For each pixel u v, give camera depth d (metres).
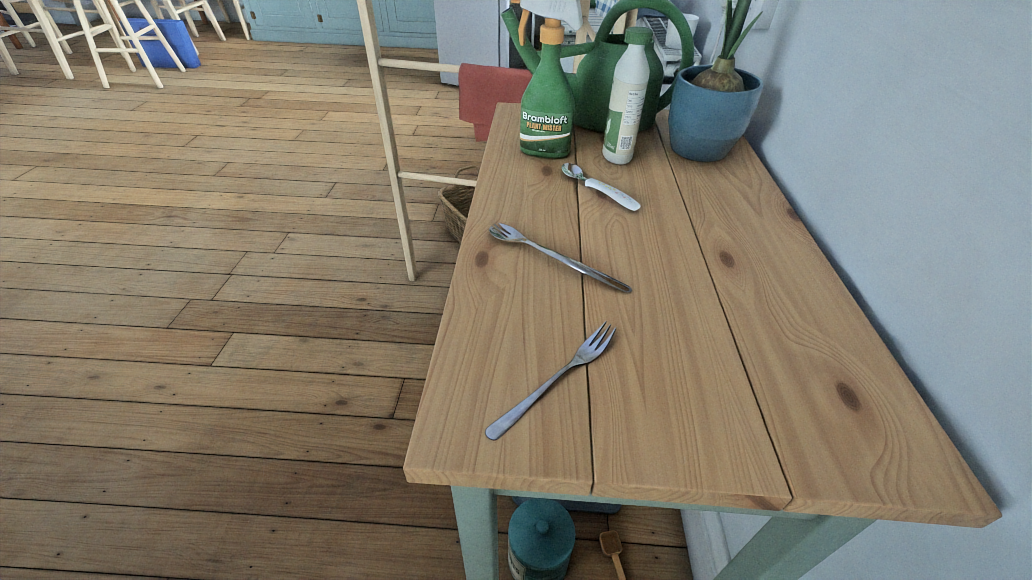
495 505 0.527
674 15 0.722
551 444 0.378
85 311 1.470
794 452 0.378
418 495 1.064
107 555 0.967
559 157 0.738
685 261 0.556
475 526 0.505
